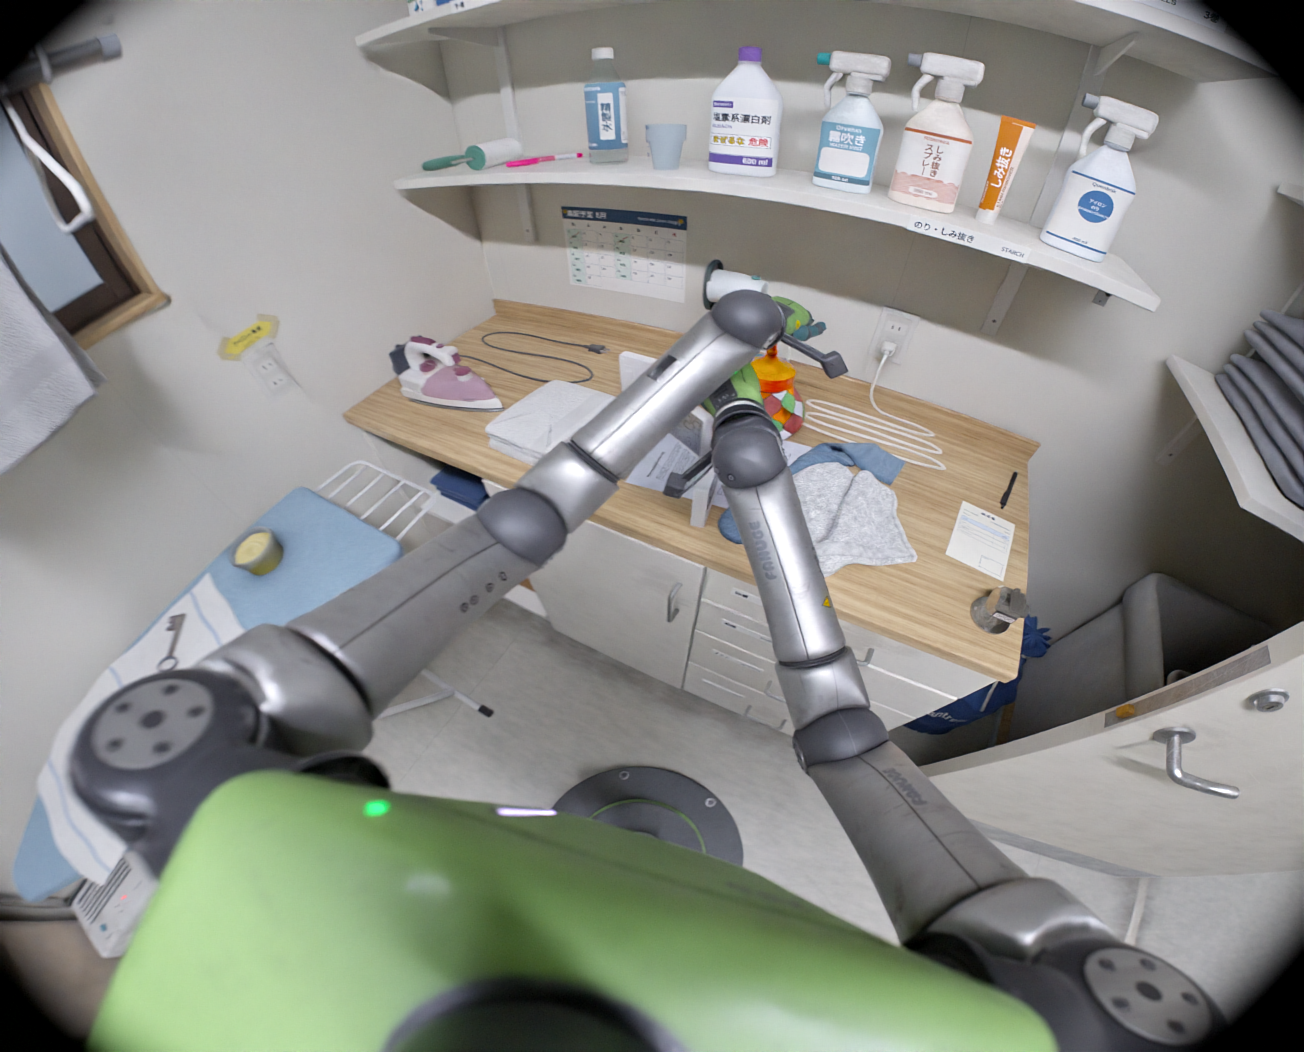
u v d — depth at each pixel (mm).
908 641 605
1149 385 582
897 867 231
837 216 675
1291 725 245
